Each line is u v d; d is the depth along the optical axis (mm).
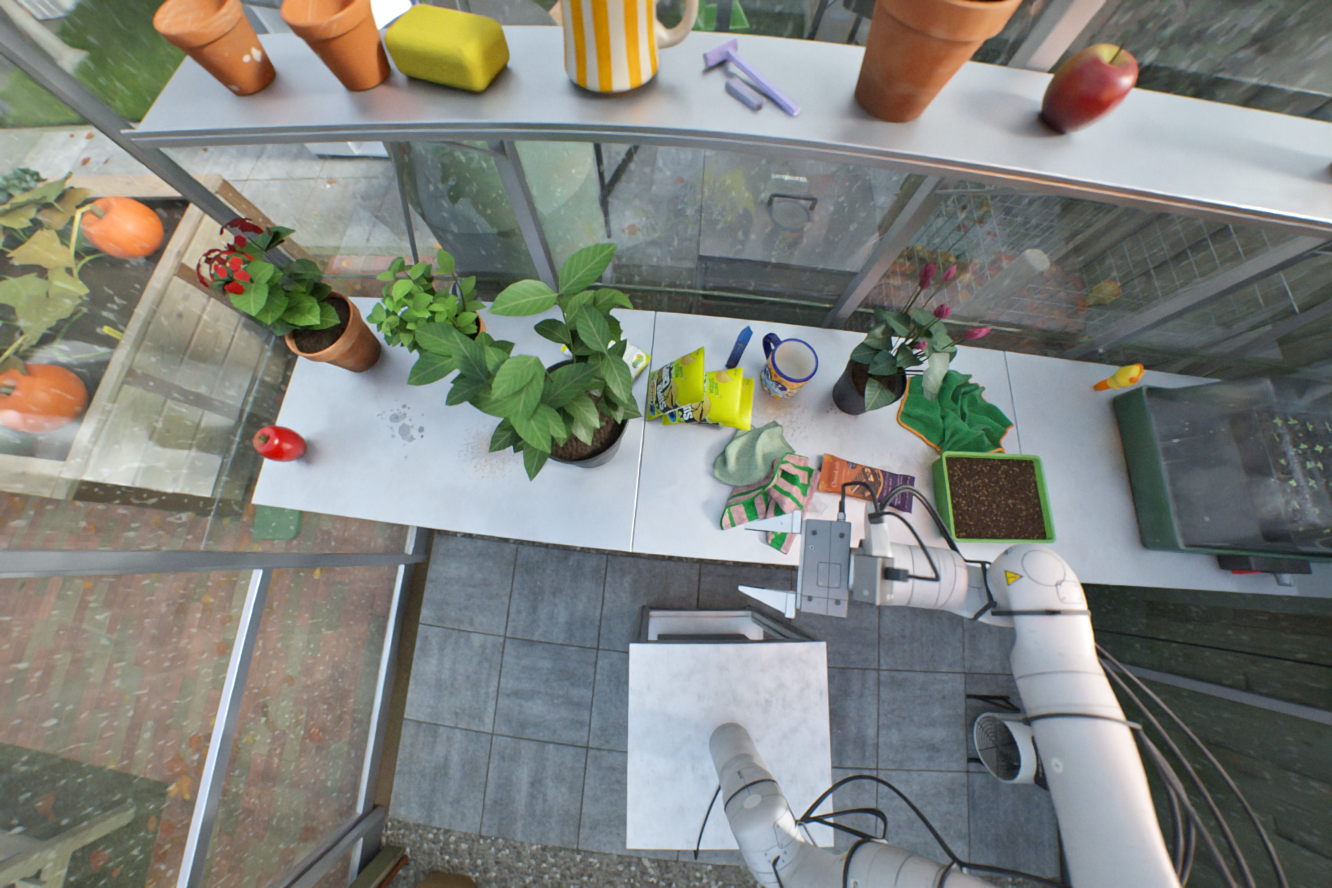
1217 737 1037
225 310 1472
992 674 1430
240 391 1572
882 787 1337
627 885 1266
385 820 1314
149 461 1260
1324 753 831
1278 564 672
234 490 1580
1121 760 268
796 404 823
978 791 1325
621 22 293
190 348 1362
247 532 1579
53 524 1590
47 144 2253
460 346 410
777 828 497
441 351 455
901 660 1450
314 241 1974
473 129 342
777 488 740
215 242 1399
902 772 1349
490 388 439
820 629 1485
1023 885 1242
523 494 779
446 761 1367
